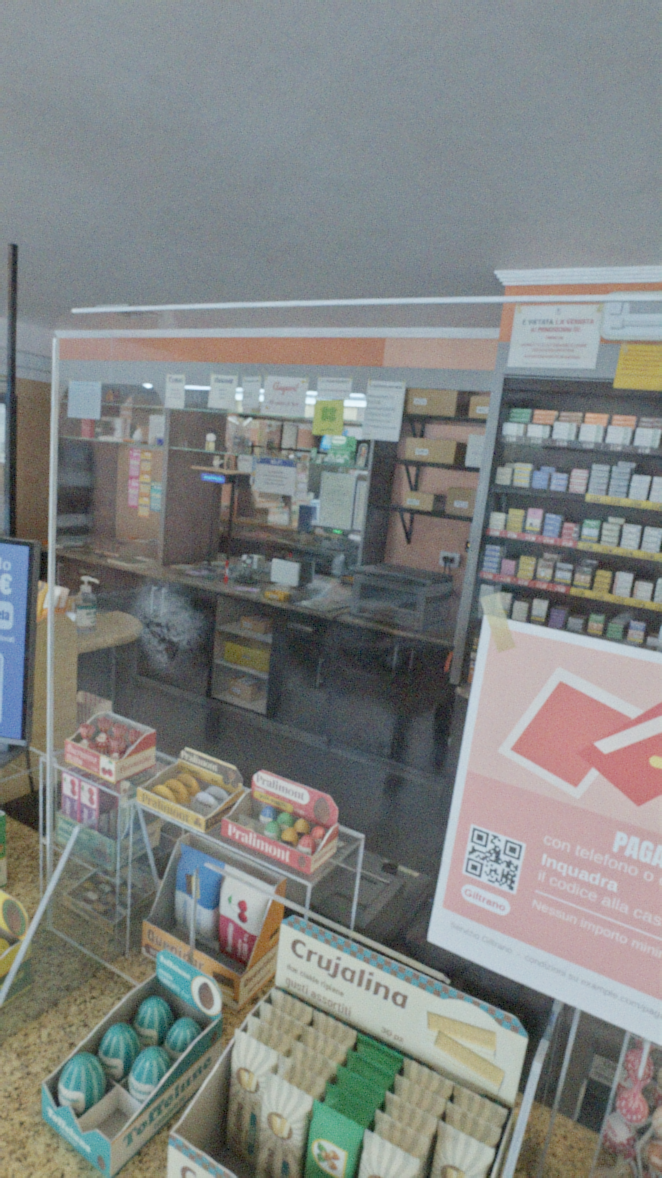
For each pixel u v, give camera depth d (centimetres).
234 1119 59.4
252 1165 60.4
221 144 155.0
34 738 119.0
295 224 203.7
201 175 174.0
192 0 104.9
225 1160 60.5
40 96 140.3
